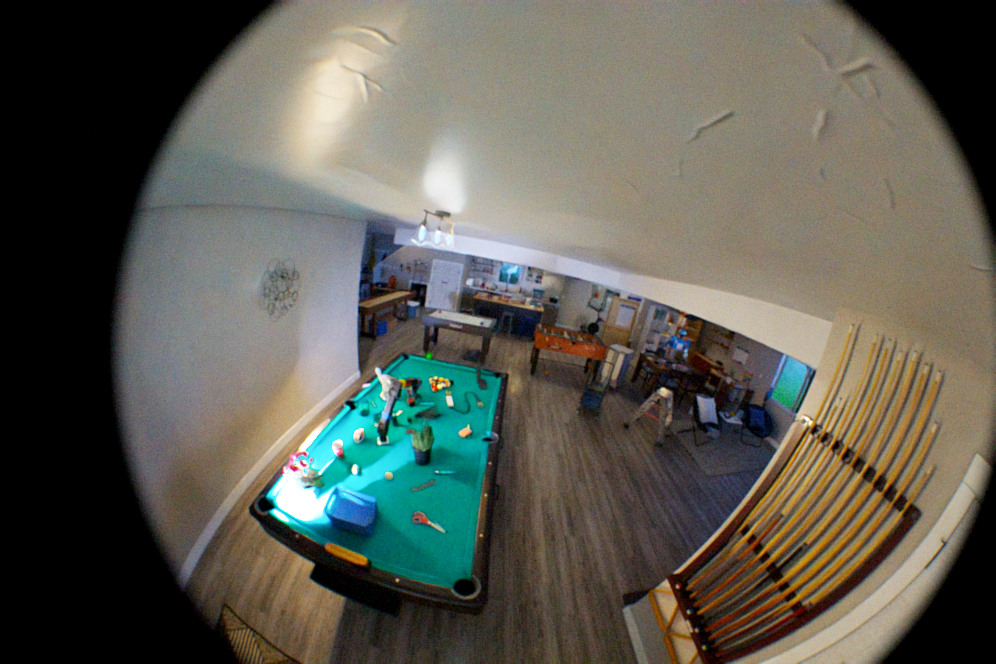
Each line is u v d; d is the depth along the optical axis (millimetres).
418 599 692
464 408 2240
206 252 463
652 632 903
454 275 7960
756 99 119
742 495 2709
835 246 285
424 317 4497
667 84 158
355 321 2957
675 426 4391
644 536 2036
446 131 352
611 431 3852
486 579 859
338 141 320
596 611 1247
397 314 6631
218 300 688
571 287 9615
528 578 1460
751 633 404
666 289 2812
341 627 521
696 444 3816
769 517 678
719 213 459
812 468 577
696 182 367
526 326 7591
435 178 687
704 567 872
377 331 5083
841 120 66
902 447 238
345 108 203
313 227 1639
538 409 3989
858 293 382
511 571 1488
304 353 1934
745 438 4375
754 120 150
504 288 9321
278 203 907
